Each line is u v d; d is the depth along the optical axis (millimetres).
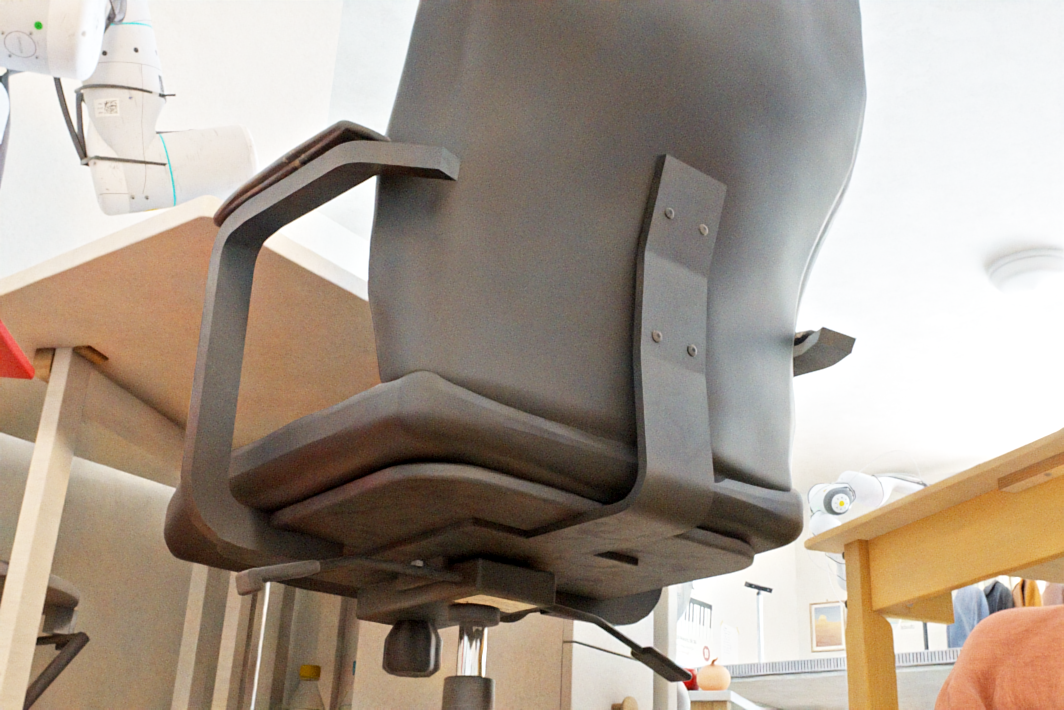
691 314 1105
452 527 1092
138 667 1986
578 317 1054
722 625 7020
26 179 1992
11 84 2004
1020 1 3581
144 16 1599
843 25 1293
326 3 2707
